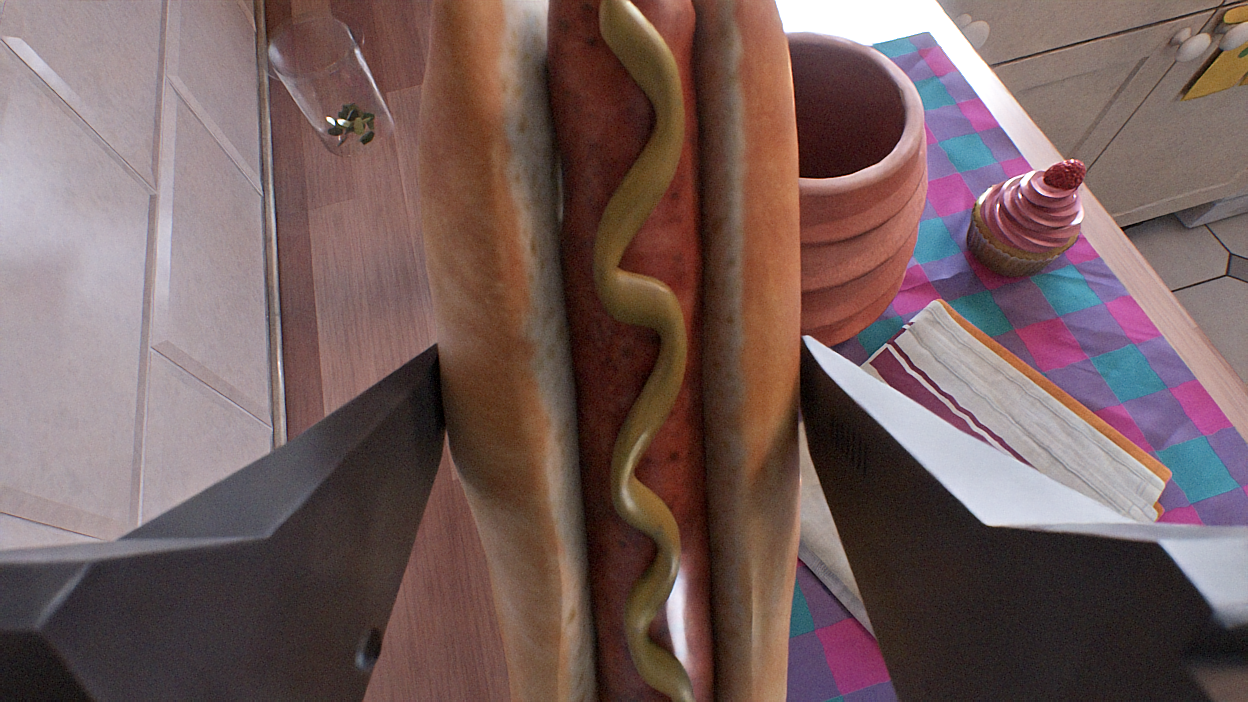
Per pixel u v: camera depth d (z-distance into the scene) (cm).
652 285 9.6
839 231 33.6
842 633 35.9
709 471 11.6
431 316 46.6
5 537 21.9
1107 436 39.8
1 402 23.1
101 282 30.0
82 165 31.0
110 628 5.4
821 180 32.2
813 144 45.3
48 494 24.0
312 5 63.2
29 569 5.1
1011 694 7.1
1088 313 43.9
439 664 36.3
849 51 36.8
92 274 29.6
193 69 45.5
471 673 36.0
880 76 36.3
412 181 52.4
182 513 7.7
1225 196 138.3
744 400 10.6
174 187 38.6
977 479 8.1
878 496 9.6
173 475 31.3
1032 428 39.3
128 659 5.5
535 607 11.2
